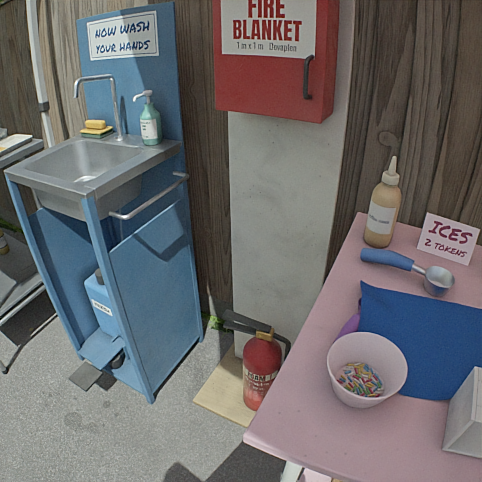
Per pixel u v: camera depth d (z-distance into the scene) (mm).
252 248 1059
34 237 1049
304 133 795
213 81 994
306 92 608
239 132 876
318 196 864
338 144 769
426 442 355
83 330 1383
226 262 1370
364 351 456
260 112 711
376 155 882
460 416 330
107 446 1079
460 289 583
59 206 907
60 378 1308
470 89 670
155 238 1021
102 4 1013
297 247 976
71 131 1428
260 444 378
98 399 1242
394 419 389
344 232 1056
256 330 1015
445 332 501
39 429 1096
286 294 1089
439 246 665
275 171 886
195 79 1021
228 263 1369
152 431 1145
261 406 420
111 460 1034
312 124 774
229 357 1406
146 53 898
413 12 647
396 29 688
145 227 965
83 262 1303
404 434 370
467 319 519
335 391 414
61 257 1195
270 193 928
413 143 814
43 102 1236
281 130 819
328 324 532
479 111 688
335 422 395
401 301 566
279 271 1054
